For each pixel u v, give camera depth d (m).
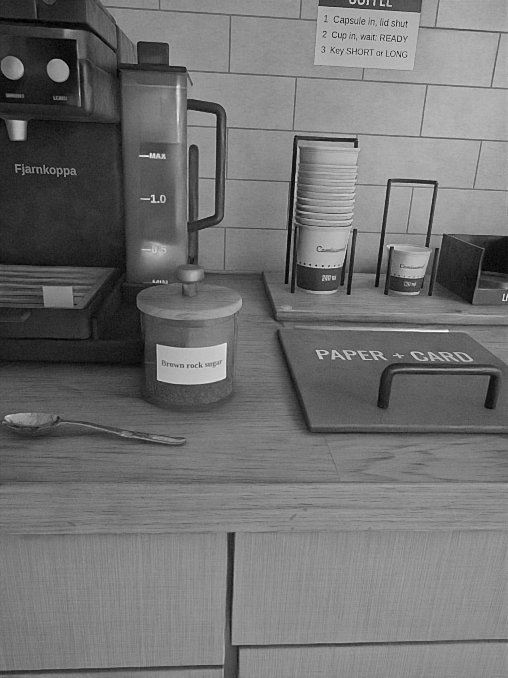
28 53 0.433
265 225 0.873
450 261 0.789
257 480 0.346
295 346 0.555
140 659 0.418
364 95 0.816
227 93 0.803
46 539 0.374
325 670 0.435
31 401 0.435
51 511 0.338
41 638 0.404
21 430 0.389
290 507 0.349
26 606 0.393
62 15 0.428
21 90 0.442
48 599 0.392
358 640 0.426
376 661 0.435
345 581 0.404
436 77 0.814
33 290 0.526
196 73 0.791
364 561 0.399
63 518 0.341
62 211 0.617
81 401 0.439
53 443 0.377
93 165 0.602
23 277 0.572
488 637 0.434
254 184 0.850
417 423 0.409
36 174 0.601
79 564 0.383
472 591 0.416
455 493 0.354
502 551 0.404
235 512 0.348
